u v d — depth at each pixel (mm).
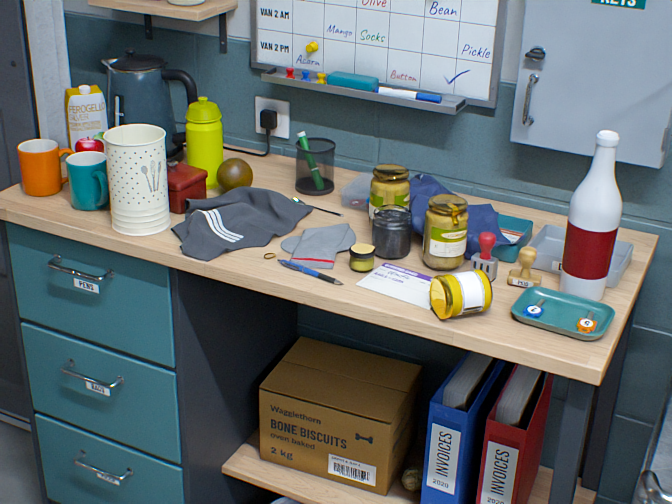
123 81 1899
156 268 1704
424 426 2210
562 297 1509
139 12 1905
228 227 1722
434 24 1779
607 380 1870
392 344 2154
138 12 1906
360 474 1959
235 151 2084
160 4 1896
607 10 1563
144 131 1711
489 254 1558
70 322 1876
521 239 1626
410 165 1943
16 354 2419
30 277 1876
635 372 1902
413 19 1794
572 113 1663
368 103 1928
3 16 1954
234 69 2043
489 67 1764
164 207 1703
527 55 1633
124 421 1926
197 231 1660
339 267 1604
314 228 1709
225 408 1987
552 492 1508
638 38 1559
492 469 1732
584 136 1670
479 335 1419
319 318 2221
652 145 1621
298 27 1913
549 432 2056
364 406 1912
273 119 2013
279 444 2014
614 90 1612
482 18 1732
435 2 1760
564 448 1463
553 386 2007
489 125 1828
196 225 1669
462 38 1765
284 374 2007
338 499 1949
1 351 2442
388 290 1532
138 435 1924
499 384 1920
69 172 1751
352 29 1861
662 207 1738
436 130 1884
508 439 1688
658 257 1781
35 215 1758
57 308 1877
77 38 2208
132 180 1642
